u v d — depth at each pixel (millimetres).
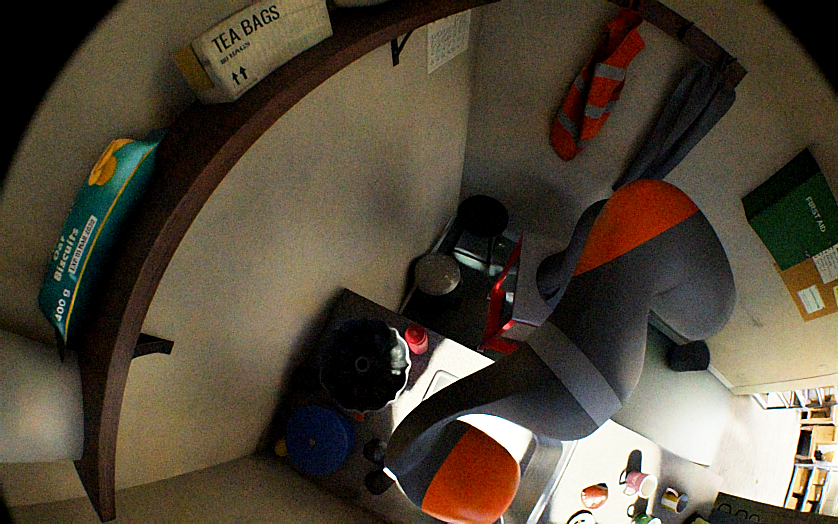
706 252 181
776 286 661
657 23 216
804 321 567
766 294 757
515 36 547
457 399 284
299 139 364
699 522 643
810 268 383
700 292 198
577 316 246
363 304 836
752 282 799
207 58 75
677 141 560
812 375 661
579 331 239
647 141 637
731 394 1713
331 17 179
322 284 721
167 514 252
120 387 105
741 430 1645
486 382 280
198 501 347
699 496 728
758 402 1506
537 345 269
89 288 83
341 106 396
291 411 772
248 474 565
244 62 108
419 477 279
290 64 144
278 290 545
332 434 681
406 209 1016
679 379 1728
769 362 1049
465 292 1795
